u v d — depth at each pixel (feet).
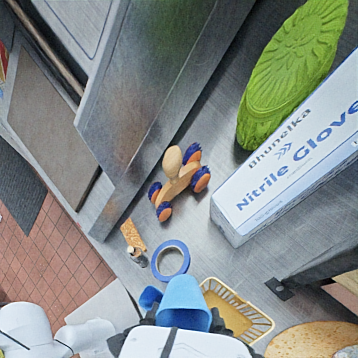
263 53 0.945
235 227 1.049
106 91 0.918
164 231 1.447
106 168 1.173
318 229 1.051
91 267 5.465
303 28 0.874
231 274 1.257
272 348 1.191
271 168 0.959
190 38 0.993
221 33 1.071
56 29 1.216
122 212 1.541
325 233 1.041
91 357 2.538
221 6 0.998
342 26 0.850
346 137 0.851
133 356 0.369
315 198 1.048
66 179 1.477
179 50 0.994
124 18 0.819
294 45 0.882
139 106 1.044
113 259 1.710
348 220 1.004
